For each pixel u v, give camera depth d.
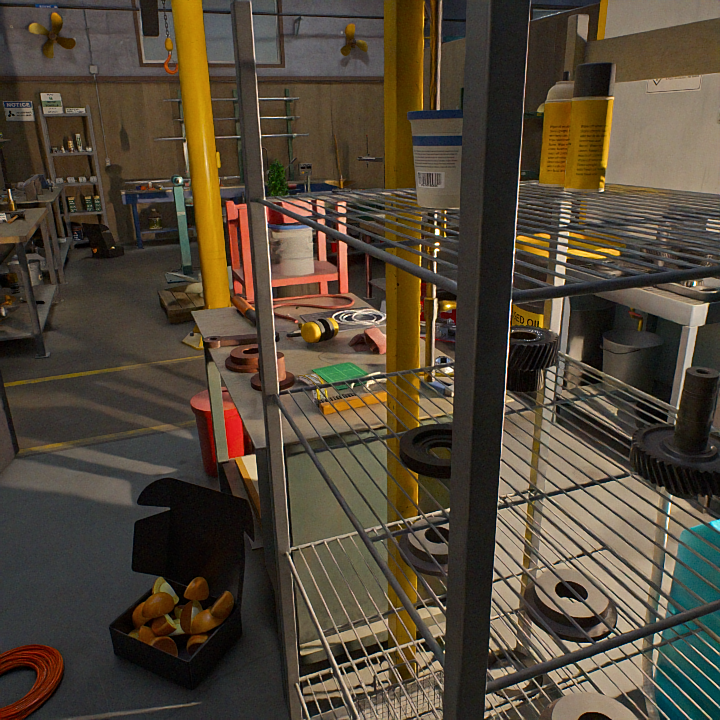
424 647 1.979
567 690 1.817
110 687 1.865
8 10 8.050
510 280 0.429
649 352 3.130
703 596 1.505
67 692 1.852
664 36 1.065
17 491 2.901
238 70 1.036
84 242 8.895
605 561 2.343
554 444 3.199
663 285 2.683
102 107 8.758
